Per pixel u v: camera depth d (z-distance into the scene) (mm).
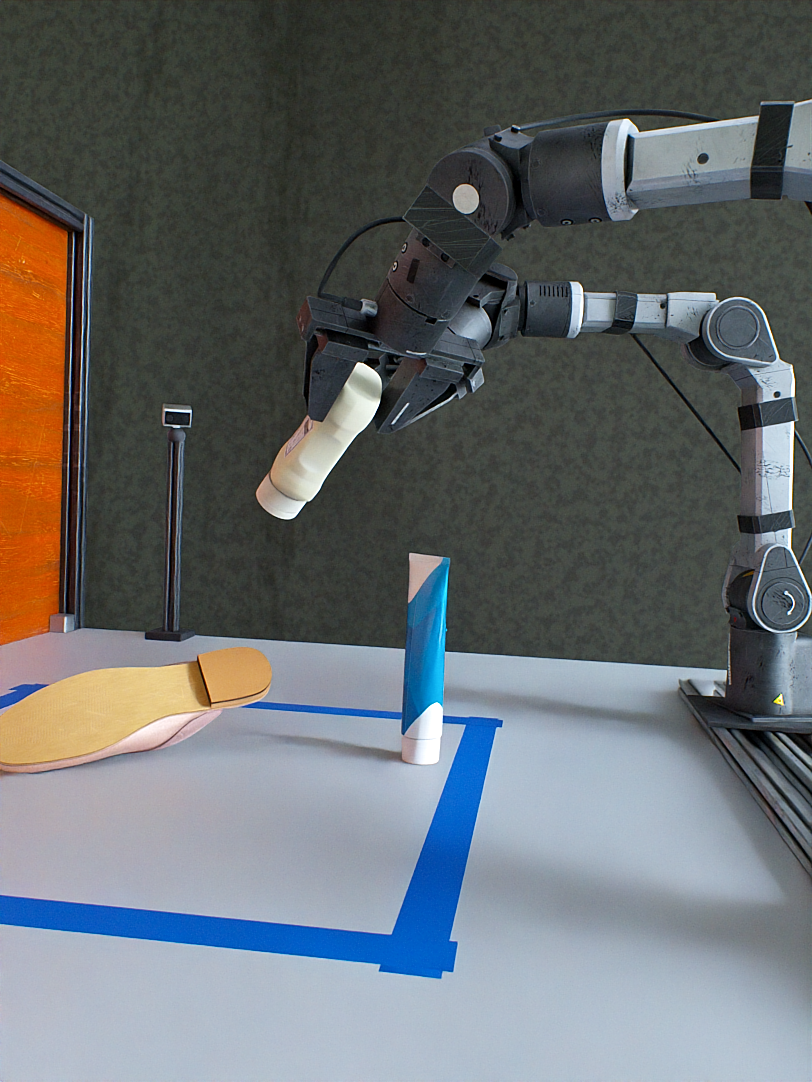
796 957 508
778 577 944
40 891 550
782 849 667
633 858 638
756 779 773
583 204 563
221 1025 421
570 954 500
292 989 454
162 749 851
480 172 569
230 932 508
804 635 979
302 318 663
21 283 1345
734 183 527
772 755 893
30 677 1132
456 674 1262
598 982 473
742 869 627
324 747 879
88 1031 413
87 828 651
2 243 1294
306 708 1030
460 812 715
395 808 718
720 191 541
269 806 711
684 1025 437
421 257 624
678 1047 419
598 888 587
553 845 656
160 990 448
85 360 1490
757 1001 461
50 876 571
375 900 556
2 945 485
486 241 588
